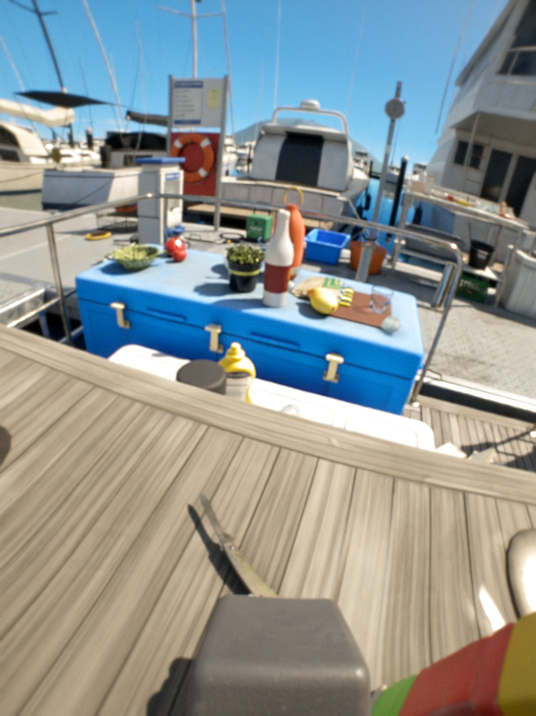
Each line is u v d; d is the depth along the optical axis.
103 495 0.207
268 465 0.253
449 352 2.185
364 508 0.228
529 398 1.841
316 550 0.198
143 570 0.170
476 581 0.182
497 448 1.452
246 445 0.267
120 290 1.078
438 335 1.467
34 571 0.157
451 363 2.065
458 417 1.622
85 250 3.137
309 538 0.205
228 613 0.065
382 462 0.266
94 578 0.160
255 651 0.050
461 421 1.598
